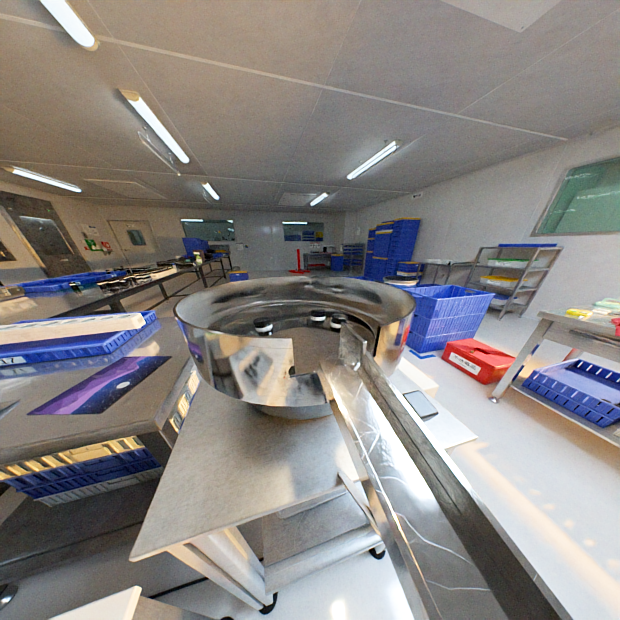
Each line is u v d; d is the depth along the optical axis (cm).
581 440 95.3
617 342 70.5
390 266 430.8
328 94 138.6
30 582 55.6
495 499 73.4
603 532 64.9
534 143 207.3
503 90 135.5
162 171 283.0
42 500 57.4
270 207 560.4
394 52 108.4
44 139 196.3
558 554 60.3
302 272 630.0
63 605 52.1
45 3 82.6
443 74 122.6
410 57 111.3
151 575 56.8
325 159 244.8
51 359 50.5
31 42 102.5
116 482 62.4
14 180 320.2
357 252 639.6
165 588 54.6
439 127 178.3
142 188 362.5
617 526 66.3
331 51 107.7
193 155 232.6
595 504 71.9
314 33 98.5
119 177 307.5
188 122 169.9
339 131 184.1
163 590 54.3
